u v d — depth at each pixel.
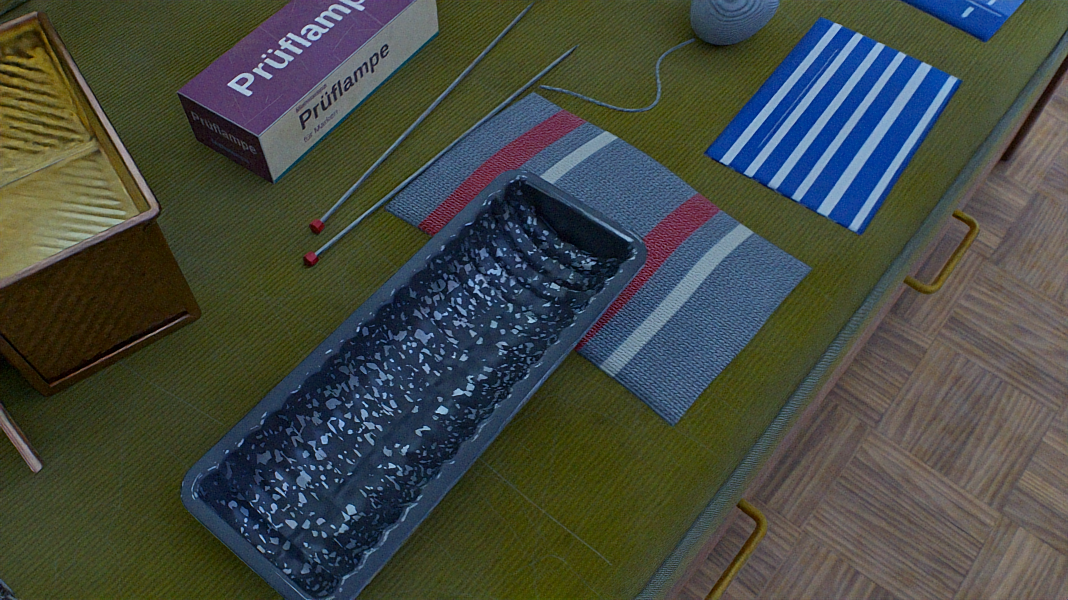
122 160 0.509
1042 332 1.109
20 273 0.463
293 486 0.516
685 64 0.729
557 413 0.551
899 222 0.645
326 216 0.627
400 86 0.710
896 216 0.645
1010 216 1.214
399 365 0.557
